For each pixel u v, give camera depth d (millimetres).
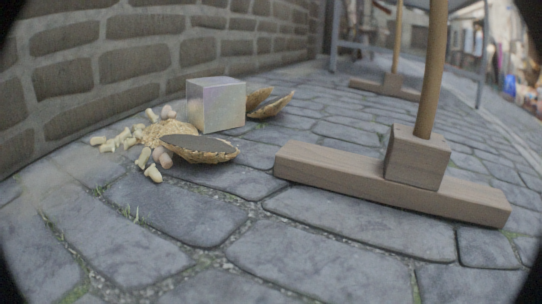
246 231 311
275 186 400
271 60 1491
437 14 250
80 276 202
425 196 329
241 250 279
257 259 268
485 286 195
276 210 349
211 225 311
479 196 305
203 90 520
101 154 460
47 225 254
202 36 877
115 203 328
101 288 199
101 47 511
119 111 628
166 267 243
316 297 225
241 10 1055
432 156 306
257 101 689
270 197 384
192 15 790
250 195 374
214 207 345
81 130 521
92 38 473
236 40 1092
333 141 573
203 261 265
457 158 537
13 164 335
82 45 455
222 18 951
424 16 12820
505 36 2921
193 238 287
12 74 292
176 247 273
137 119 644
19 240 205
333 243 295
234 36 1072
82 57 466
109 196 339
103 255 237
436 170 309
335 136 604
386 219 332
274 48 1487
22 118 345
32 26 300
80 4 399
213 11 887
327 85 1185
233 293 223
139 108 699
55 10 341
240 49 1142
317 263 265
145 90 701
